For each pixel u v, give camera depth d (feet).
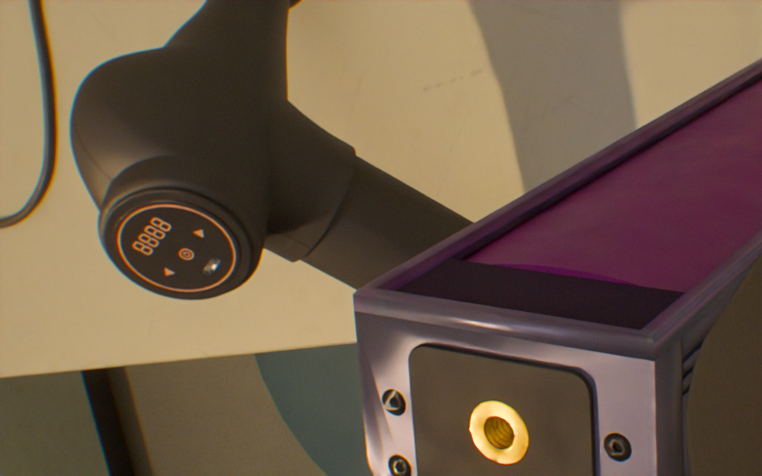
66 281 2.491
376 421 0.913
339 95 2.125
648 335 0.803
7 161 2.491
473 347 0.859
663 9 1.854
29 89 2.424
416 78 2.055
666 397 0.824
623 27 1.886
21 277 2.543
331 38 2.108
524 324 0.836
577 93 1.940
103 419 6.755
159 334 2.415
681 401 0.844
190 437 6.650
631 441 0.826
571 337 0.824
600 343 0.816
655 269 0.914
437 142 2.064
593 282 0.899
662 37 1.863
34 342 2.568
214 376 6.486
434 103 2.051
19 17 2.396
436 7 2.012
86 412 6.387
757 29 1.801
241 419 6.471
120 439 6.829
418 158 2.086
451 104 2.038
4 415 6.021
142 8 2.264
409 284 0.910
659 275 0.906
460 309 0.856
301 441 3.604
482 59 1.997
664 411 0.824
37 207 2.482
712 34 1.830
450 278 0.917
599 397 0.827
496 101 2.002
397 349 0.887
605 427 0.831
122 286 2.430
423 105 2.060
